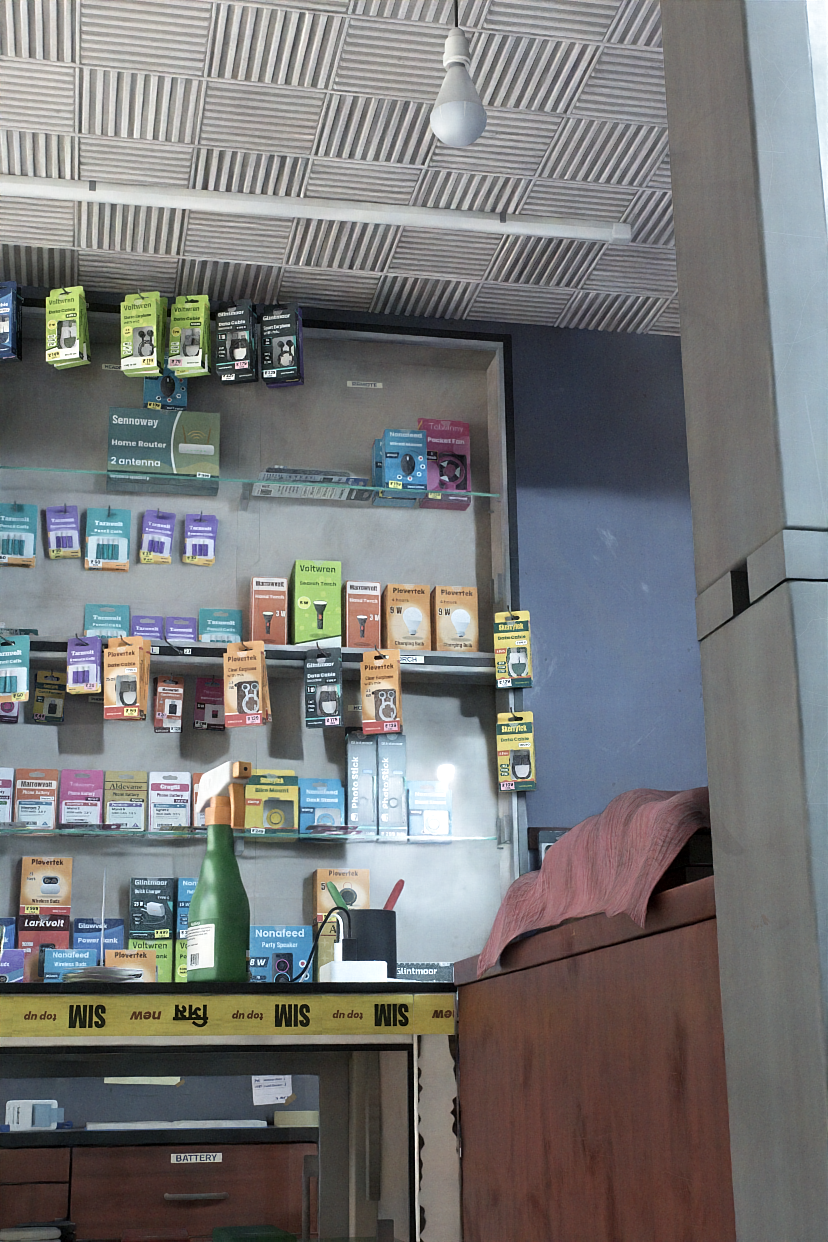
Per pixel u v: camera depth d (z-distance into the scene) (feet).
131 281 11.119
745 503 2.528
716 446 2.656
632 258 10.895
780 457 2.421
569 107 9.217
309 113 9.244
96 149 9.551
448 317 11.692
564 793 10.939
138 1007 5.312
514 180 9.939
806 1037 2.243
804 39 2.630
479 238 10.625
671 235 10.624
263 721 9.954
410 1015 5.473
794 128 2.581
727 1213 3.195
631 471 11.670
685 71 2.871
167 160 9.676
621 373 11.864
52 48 8.622
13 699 9.817
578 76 8.920
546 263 10.965
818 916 2.241
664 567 11.521
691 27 2.850
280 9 8.335
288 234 10.536
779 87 2.596
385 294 11.341
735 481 2.571
